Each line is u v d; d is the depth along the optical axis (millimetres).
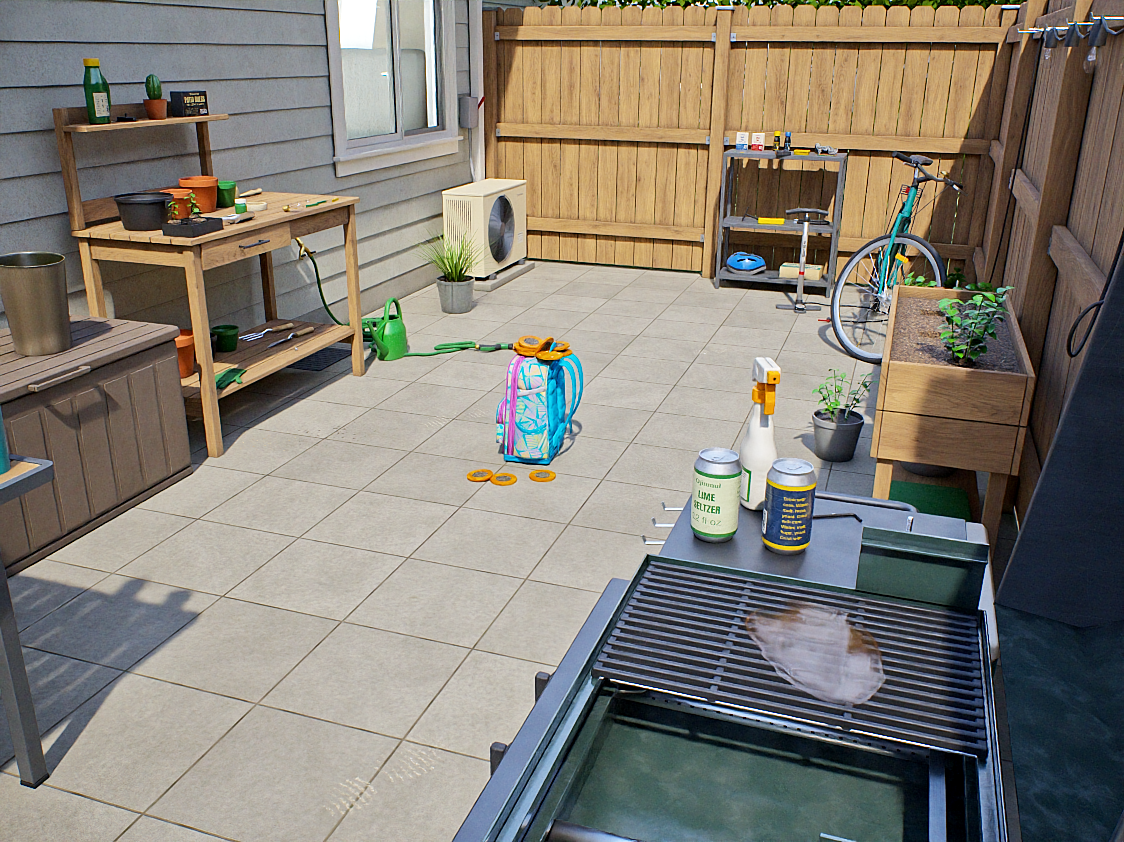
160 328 3516
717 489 1350
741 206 6925
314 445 4038
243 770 2219
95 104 3640
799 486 1311
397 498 3569
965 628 1193
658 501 3565
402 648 2677
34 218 3662
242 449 3991
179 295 4438
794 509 1322
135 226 3730
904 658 1133
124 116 3904
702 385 4809
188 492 3601
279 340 4606
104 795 2140
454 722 2384
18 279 3070
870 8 6262
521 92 7173
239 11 4600
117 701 2448
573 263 7535
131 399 3400
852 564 1332
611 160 7120
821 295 6615
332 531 3321
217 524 3362
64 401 3119
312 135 5259
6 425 2926
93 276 3815
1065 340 2880
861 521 1453
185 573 3047
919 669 1112
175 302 4432
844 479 3764
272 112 4927
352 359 4869
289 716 2400
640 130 6943
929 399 2656
